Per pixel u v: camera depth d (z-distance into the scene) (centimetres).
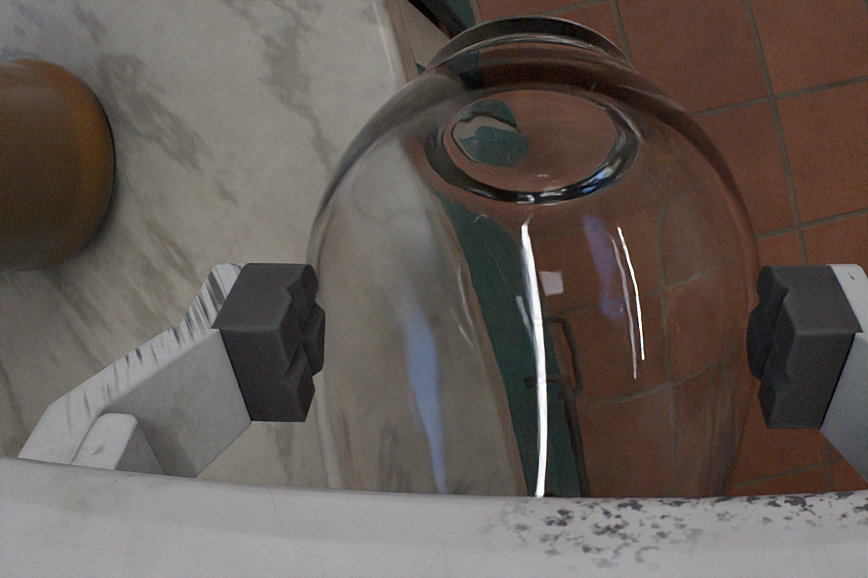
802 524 5.3
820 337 8.4
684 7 100.0
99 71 22.2
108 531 5.7
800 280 9.1
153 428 8.8
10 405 25.6
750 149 102.6
